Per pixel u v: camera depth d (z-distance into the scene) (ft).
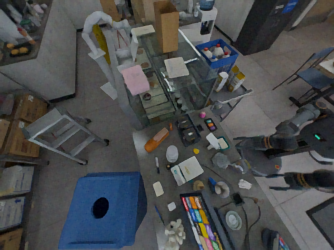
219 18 10.591
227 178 2.802
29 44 5.841
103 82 8.646
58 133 5.765
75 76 9.022
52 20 8.077
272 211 2.481
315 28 10.963
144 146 3.159
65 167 5.905
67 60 8.238
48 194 5.372
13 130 5.124
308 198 4.947
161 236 2.361
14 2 6.502
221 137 3.264
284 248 2.028
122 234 2.530
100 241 2.575
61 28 8.931
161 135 3.332
